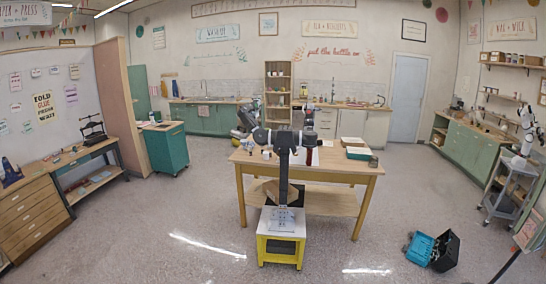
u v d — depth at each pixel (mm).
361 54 3570
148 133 2494
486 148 1934
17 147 1107
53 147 1623
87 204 1841
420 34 3102
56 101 1641
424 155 3239
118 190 2240
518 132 1527
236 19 3885
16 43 1785
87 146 1889
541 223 322
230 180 2680
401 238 1523
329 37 3609
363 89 3781
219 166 3072
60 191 1405
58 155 1589
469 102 2753
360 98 3856
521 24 1173
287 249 1337
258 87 4286
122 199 2071
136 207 1969
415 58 3303
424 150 3463
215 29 4036
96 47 2055
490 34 1935
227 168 3014
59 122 1708
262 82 4228
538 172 905
